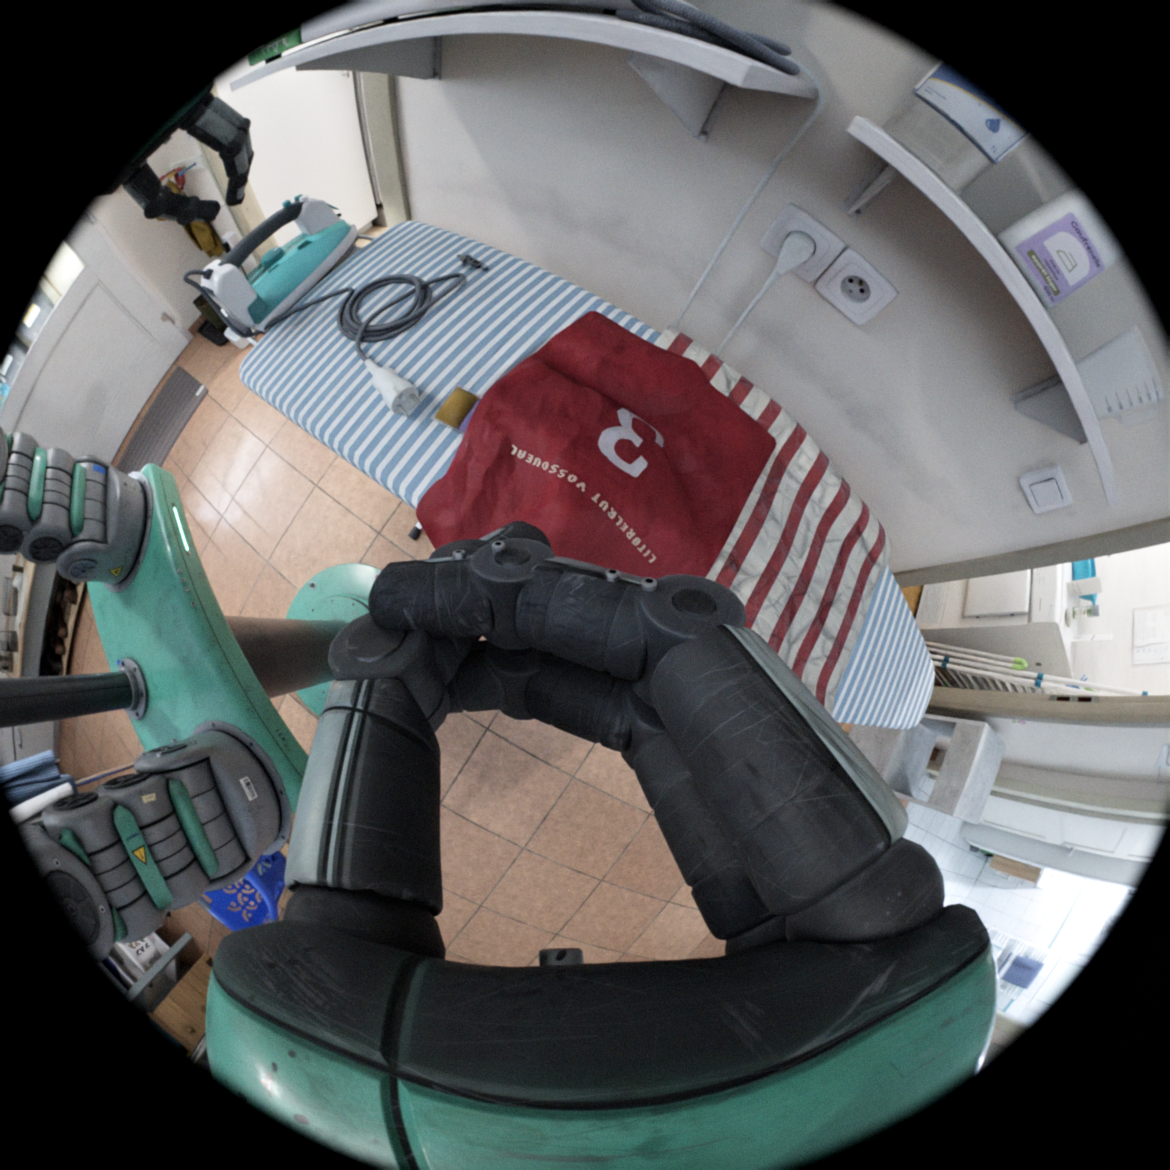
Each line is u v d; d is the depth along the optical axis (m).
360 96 0.490
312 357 0.366
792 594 0.446
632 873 1.206
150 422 0.971
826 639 0.449
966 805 0.783
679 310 0.522
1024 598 0.936
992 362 0.255
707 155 0.259
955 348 0.285
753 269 0.386
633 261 0.473
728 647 0.051
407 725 0.053
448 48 0.139
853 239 0.264
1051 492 0.287
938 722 1.062
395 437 0.379
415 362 0.391
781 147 0.206
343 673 0.057
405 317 0.390
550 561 0.071
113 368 0.642
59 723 0.598
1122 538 0.190
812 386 0.504
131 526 0.272
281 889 0.734
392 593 0.065
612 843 1.209
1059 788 0.655
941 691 1.123
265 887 0.637
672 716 0.051
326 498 1.159
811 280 0.345
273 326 0.359
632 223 0.406
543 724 1.219
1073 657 0.811
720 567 0.430
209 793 0.227
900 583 0.741
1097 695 0.430
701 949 1.206
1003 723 0.843
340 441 0.366
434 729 0.070
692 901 1.230
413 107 0.255
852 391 0.462
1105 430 0.153
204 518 1.039
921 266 0.233
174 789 0.183
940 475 0.459
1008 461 0.334
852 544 0.471
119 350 0.624
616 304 0.575
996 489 0.385
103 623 0.266
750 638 0.054
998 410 0.295
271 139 0.397
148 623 0.295
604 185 0.359
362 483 1.190
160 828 0.143
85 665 0.759
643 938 1.174
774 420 0.457
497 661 0.081
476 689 0.080
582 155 0.319
